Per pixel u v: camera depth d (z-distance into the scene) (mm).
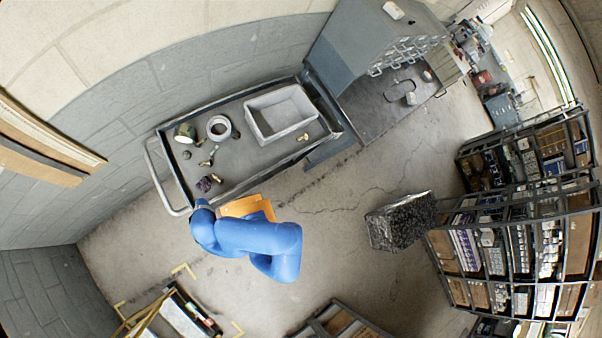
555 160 1311
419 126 2659
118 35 283
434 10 1163
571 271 505
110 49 294
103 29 234
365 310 1675
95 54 266
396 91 1237
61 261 604
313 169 1865
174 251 1261
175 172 704
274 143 927
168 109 705
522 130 1822
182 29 421
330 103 1099
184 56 522
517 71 3330
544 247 807
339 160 1991
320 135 1027
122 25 270
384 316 1726
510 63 3410
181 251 1283
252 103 826
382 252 1911
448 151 2841
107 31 248
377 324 1673
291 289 1508
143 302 1021
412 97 1216
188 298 1190
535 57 2612
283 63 973
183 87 658
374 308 1714
